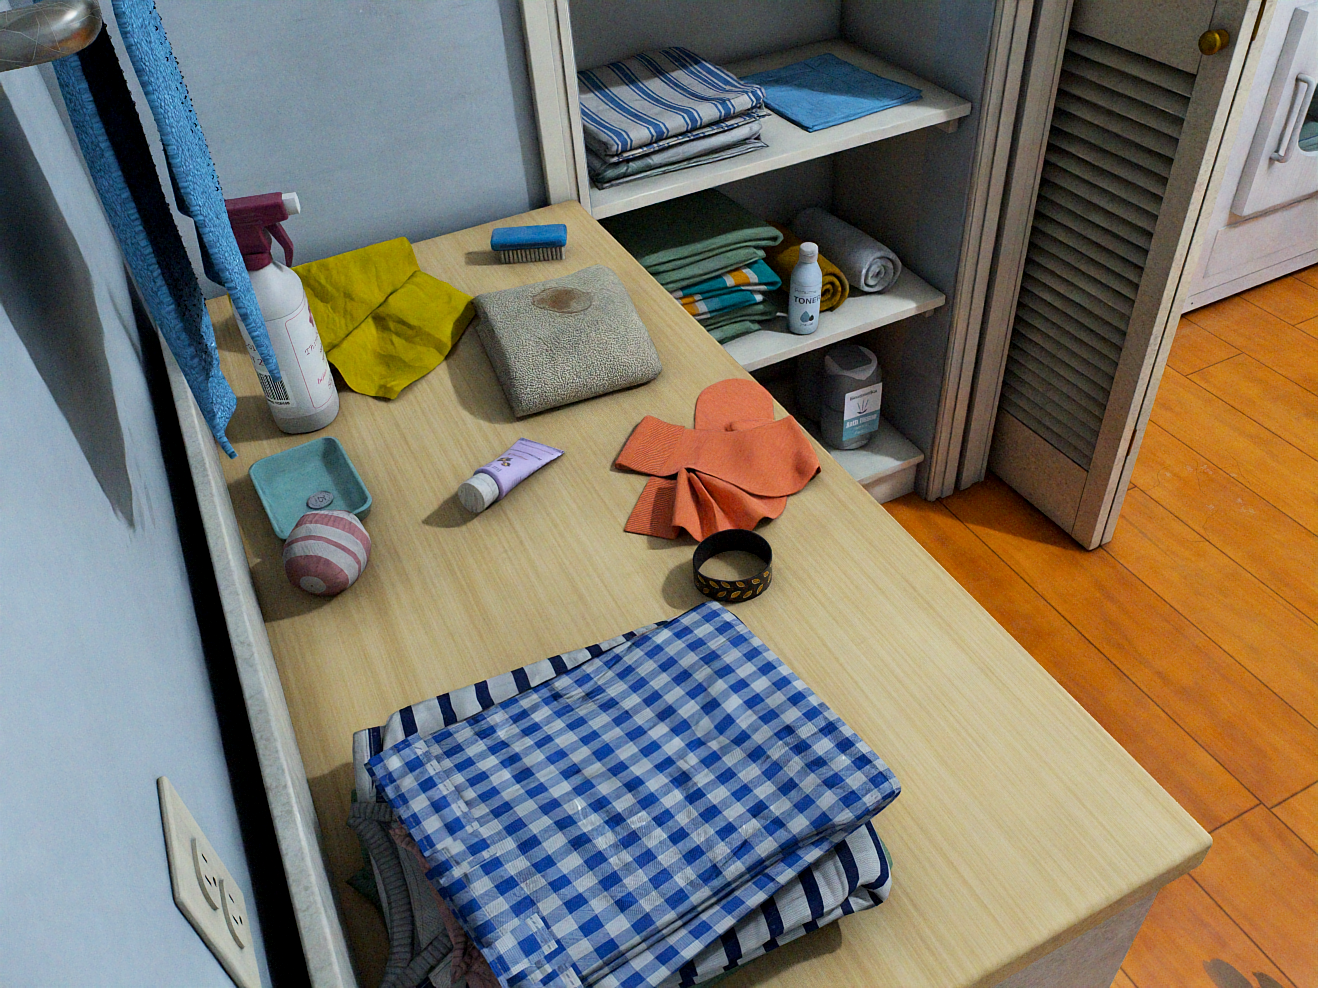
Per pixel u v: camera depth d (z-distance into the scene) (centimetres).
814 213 203.3
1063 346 199.0
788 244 195.2
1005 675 80.5
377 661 85.4
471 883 61.7
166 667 62.3
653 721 69.7
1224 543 211.9
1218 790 171.1
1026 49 168.2
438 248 137.1
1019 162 179.4
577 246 135.1
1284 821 166.4
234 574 81.2
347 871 71.7
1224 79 149.2
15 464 45.9
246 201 96.1
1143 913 73.5
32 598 41.3
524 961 58.0
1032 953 65.8
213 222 56.1
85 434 63.9
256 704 71.5
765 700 69.7
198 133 61.2
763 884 60.8
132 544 65.8
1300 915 155.2
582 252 133.9
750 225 179.6
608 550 93.3
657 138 153.8
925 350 207.3
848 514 94.8
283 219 96.7
